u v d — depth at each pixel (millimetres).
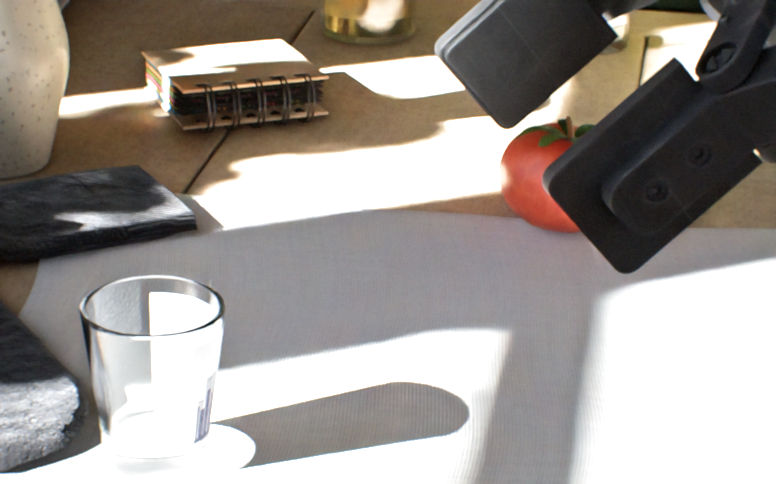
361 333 756
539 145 831
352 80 1043
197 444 647
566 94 1032
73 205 844
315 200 883
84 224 824
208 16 1142
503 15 503
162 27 1119
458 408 701
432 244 838
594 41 512
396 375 724
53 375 697
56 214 834
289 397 705
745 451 679
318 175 912
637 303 789
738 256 836
